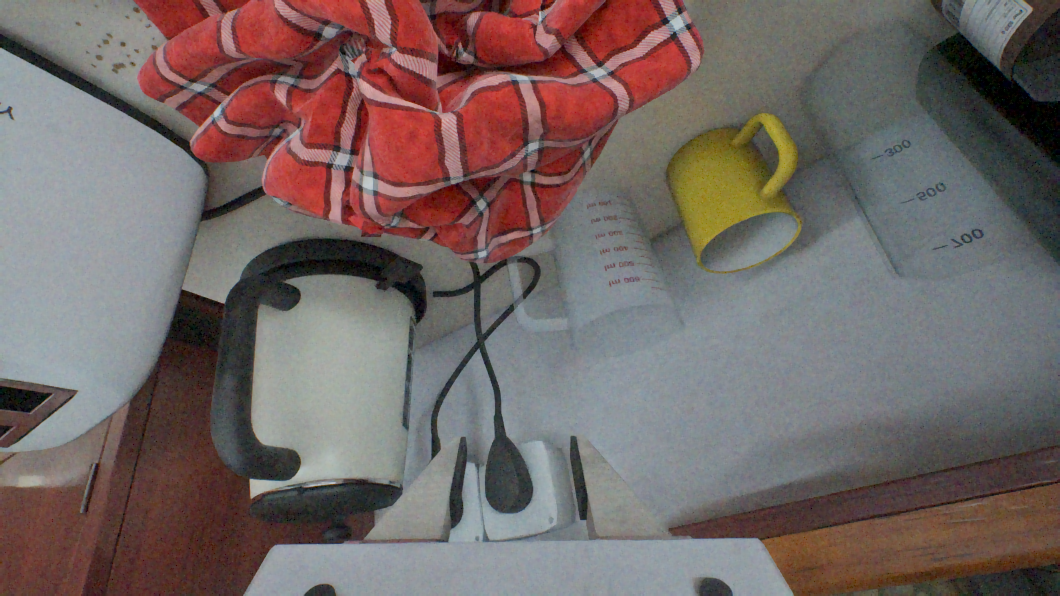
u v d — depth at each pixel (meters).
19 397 0.258
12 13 0.257
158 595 0.393
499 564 0.102
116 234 0.266
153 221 0.288
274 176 0.281
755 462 0.403
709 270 0.414
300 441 0.375
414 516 0.139
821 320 0.415
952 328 0.366
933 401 0.356
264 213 0.406
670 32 0.269
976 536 0.223
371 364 0.420
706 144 0.397
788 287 0.438
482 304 0.589
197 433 0.465
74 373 0.235
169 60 0.261
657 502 0.433
